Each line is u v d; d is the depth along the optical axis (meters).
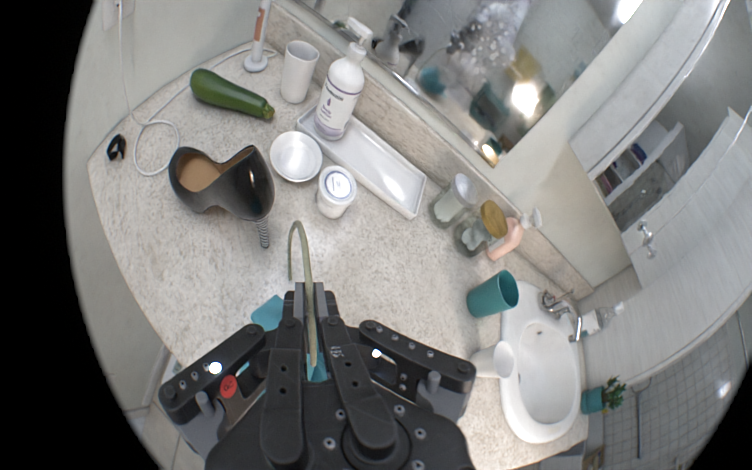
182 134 0.201
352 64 0.330
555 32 0.323
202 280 0.155
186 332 0.108
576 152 0.390
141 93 0.129
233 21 0.303
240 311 0.175
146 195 0.122
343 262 0.307
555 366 0.529
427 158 0.526
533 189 0.527
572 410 0.354
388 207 0.424
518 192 0.543
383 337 0.084
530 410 0.440
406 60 0.425
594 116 0.376
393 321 0.302
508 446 0.243
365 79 0.450
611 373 0.419
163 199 0.146
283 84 0.368
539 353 0.576
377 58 0.434
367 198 0.403
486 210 0.437
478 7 0.339
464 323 0.376
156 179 0.143
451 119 0.475
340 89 0.335
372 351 0.083
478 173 0.520
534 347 0.578
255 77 0.362
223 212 0.216
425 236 0.442
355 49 0.314
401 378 0.073
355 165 0.422
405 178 0.495
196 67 0.257
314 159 0.361
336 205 0.301
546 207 0.547
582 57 0.329
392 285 0.337
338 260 0.304
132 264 0.073
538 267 0.659
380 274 0.335
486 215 0.427
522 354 0.571
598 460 0.546
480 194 0.548
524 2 0.312
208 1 0.204
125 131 0.099
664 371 0.676
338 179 0.325
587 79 0.352
